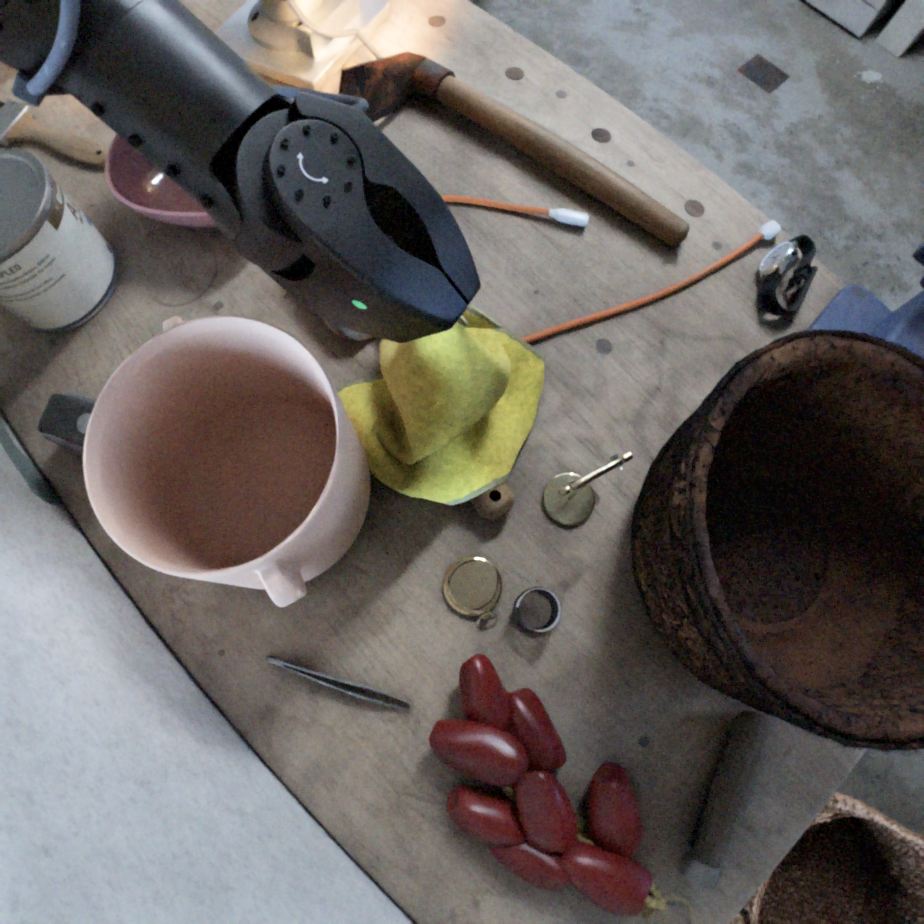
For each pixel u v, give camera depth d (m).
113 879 0.207
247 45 0.568
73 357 0.490
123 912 0.198
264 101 0.240
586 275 0.513
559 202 0.534
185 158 0.239
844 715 0.285
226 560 0.432
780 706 0.280
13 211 0.393
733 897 0.385
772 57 1.780
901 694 0.321
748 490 0.452
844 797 0.998
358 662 0.429
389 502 0.460
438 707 0.421
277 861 0.317
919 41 1.829
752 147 1.667
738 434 0.453
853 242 1.585
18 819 0.192
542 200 0.534
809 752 0.412
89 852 0.208
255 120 0.256
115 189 0.464
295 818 0.382
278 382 0.419
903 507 0.407
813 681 0.388
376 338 0.495
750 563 0.438
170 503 0.410
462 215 0.528
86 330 0.496
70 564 0.395
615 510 0.460
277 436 0.464
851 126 1.707
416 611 0.439
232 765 0.371
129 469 0.354
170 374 0.360
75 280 0.456
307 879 0.327
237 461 0.458
